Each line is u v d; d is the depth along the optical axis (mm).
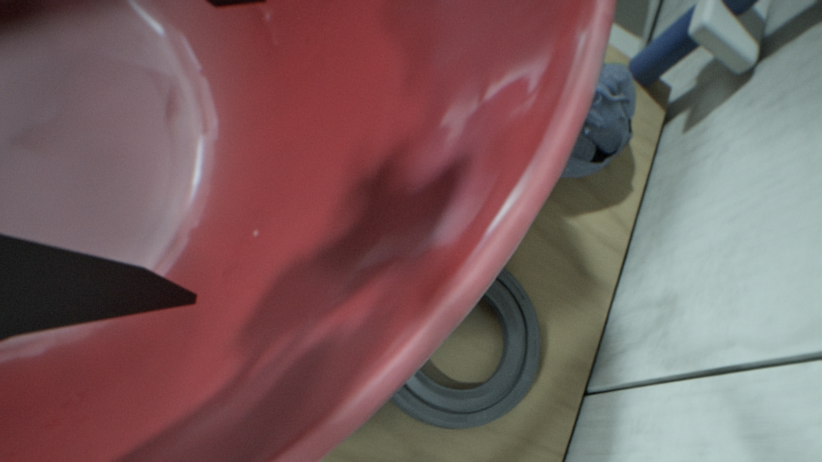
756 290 201
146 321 187
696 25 227
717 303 217
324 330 116
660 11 355
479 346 252
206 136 201
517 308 250
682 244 250
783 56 226
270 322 145
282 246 171
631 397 246
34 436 147
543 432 263
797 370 173
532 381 254
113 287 70
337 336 107
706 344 215
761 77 236
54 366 178
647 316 256
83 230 188
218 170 201
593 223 273
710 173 248
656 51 264
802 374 171
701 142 262
